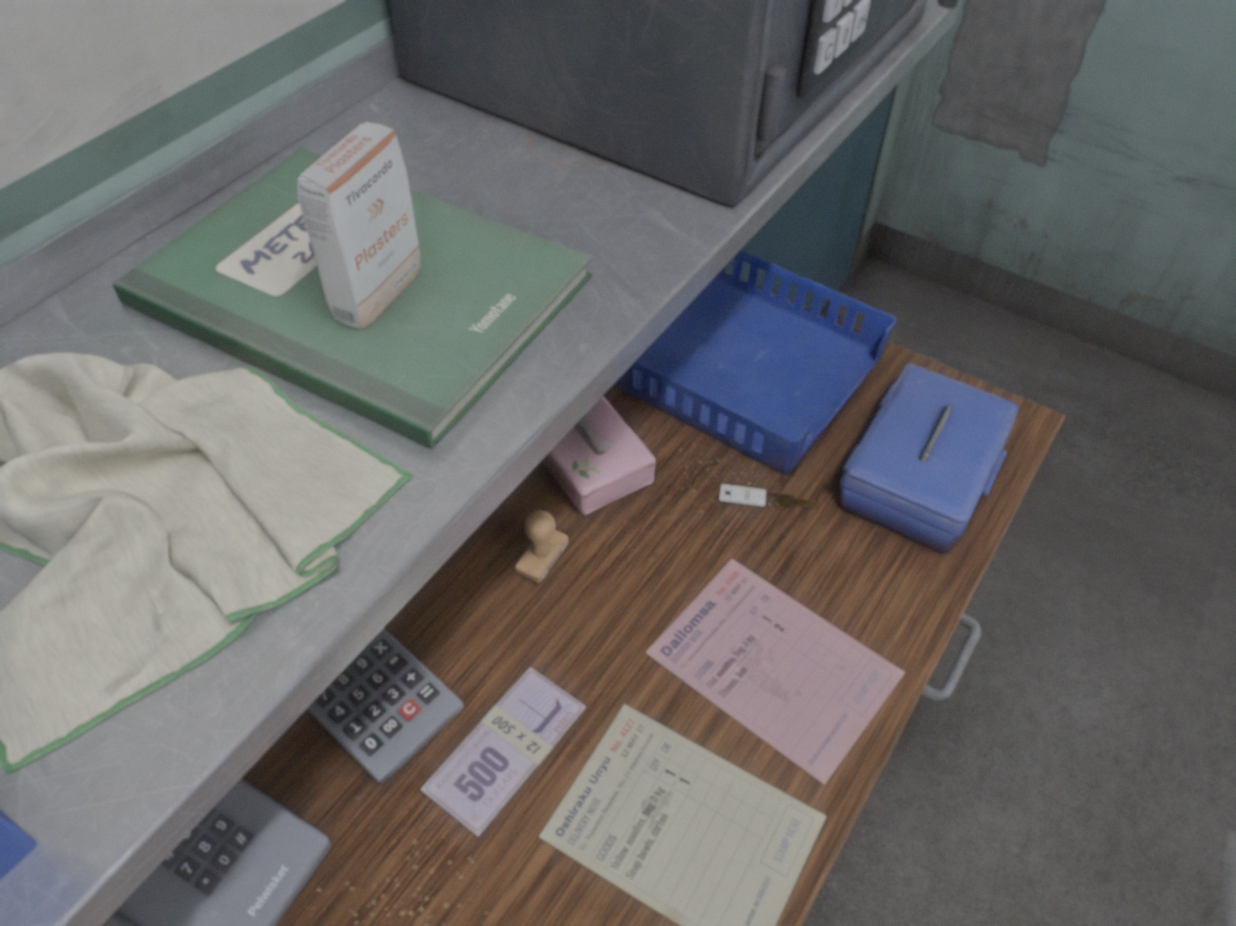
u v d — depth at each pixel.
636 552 1.074
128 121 0.666
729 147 0.701
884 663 0.989
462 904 0.841
